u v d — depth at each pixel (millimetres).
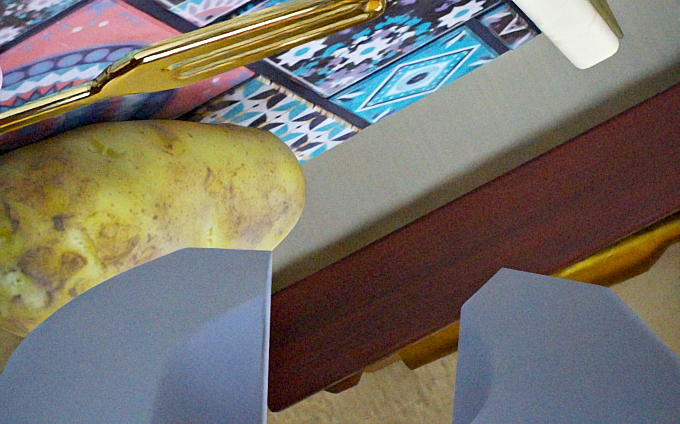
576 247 1154
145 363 200
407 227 1188
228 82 502
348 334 1192
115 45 444
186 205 479
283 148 508
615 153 1153
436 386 1490
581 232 1154
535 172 1167
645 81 1252
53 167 459
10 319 465
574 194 1158
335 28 365
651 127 1148
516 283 240
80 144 470
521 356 208
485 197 1175
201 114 517
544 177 1165
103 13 423
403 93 581
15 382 194
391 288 1187
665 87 1247
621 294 1464
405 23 520
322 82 536
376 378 1495
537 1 500
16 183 456
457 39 553
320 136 585
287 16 352
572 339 217
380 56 537
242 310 221
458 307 1172
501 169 1275
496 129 1279
